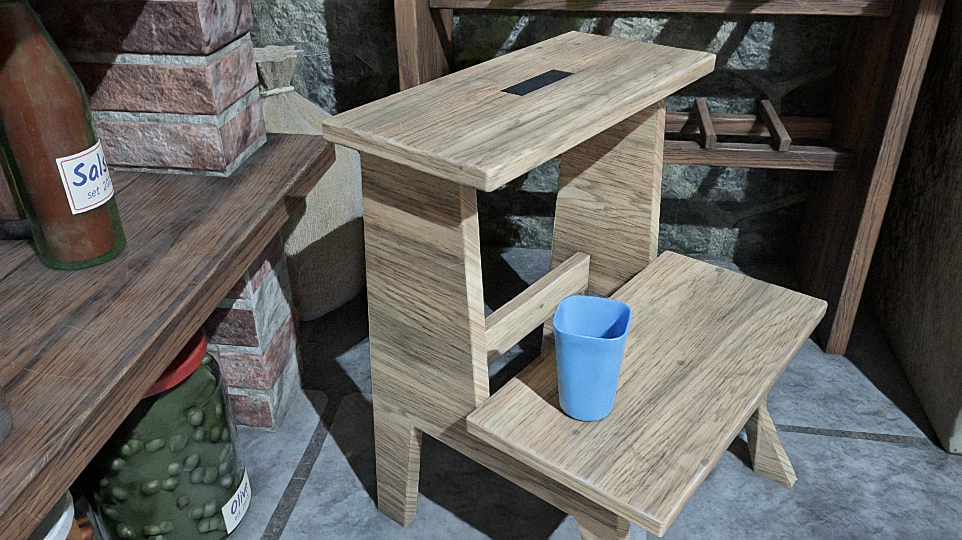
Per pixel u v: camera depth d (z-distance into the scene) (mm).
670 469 637
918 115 1136
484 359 702
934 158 1074
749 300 859
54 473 484
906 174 1165
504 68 783
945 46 1063
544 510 920
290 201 838
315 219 1189
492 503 931
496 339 871
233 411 1036
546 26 1267
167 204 794
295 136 962
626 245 952
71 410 515
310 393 1115
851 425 1040
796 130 1227
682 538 881
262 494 948
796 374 1138
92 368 555
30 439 491
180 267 680
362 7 1301
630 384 734
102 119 843
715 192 1367
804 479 957
